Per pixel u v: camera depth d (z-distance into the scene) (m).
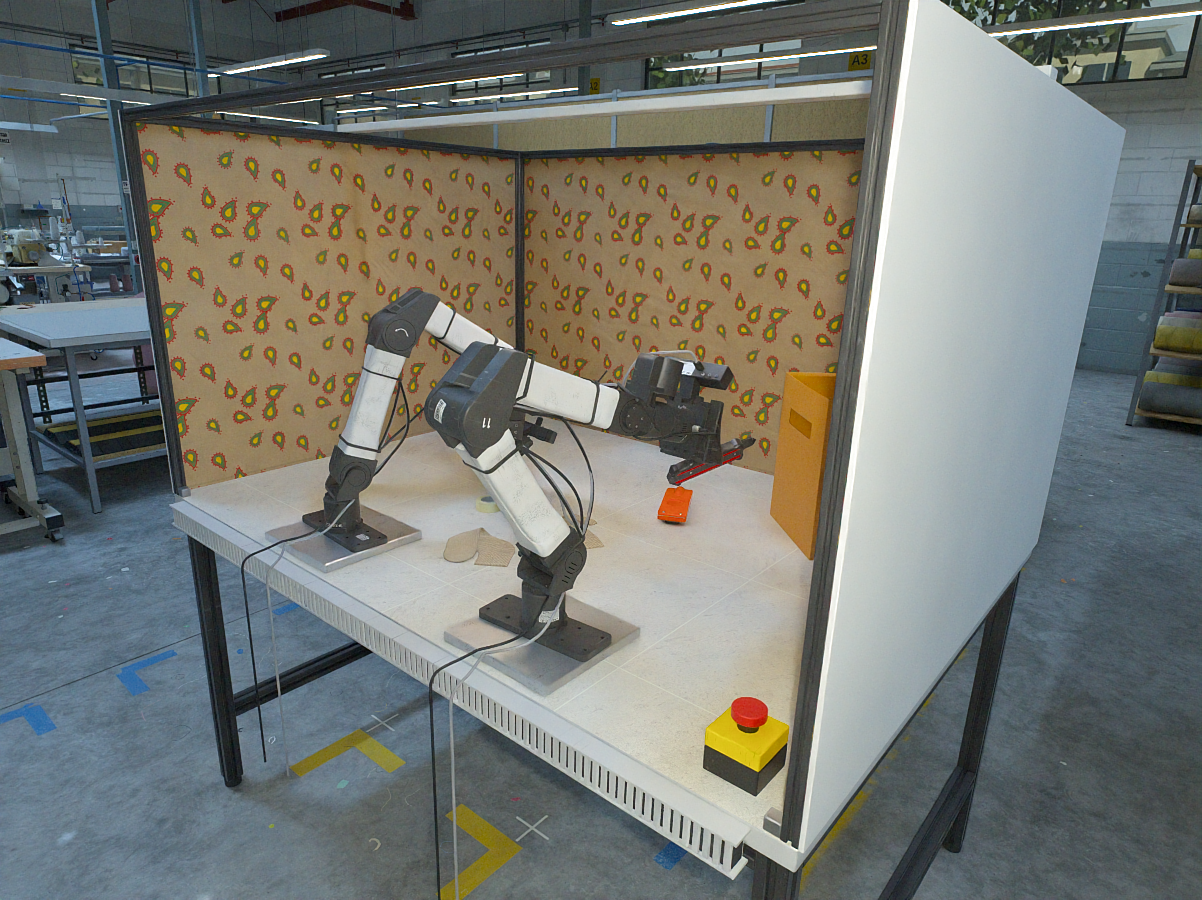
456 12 11.694
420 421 2.083
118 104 6.282
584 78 7.057
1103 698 2.269
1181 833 1.771
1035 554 3.246
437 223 1.989
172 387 1.557
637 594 1.250
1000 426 1.020
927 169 0.613
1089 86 6.958
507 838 1.701
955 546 0.968
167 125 1.462
